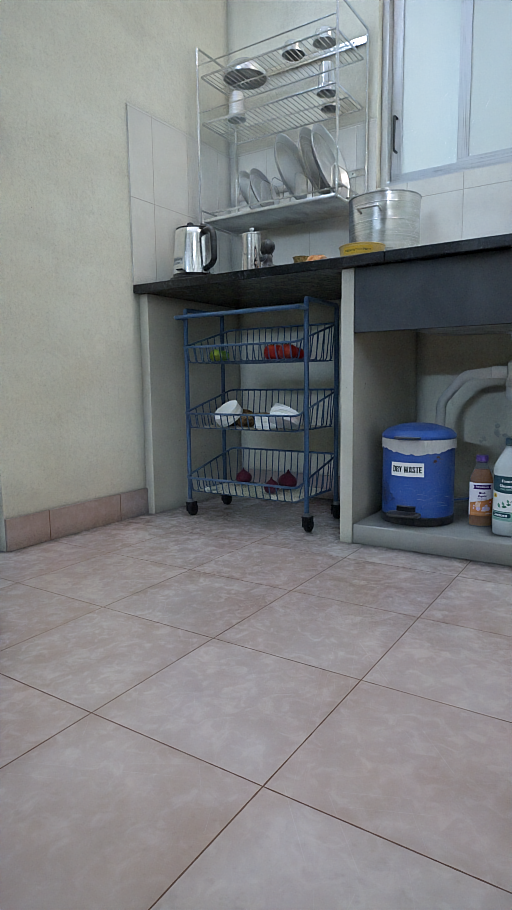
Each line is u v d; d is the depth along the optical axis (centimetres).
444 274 155.2
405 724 84.8
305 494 189.9
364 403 180.6
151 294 214.1
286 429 195.3
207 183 242.0
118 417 209.4
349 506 177.8
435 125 215.7
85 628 119.5
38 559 166.8
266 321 254.1
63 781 73.6
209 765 76.3
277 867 60.2
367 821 66.3
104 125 196.3
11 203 169.6
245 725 85.1
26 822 66.8
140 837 64.4
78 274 191.0
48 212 180.1
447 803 68.9
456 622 120.0
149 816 67.5
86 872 59.9
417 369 220.8
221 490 213.0
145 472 222.7
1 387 170.4
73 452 193.6
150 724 85.6
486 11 199.5
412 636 113.8
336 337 201.5
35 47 173.1
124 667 102.9
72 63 184.2
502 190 197.5
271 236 247.2
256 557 166.0
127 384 212.2
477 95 203.9
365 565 157.6
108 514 206.9
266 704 90.5
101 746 80.6
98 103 193.7
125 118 203.8
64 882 58.7
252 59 214.4
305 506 190.4
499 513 162.2
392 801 69.4
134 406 215.8
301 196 226.2
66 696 93.6
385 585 142.1
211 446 249.6
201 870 59.9
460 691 93.6
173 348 225.7
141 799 70.3
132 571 155.1
